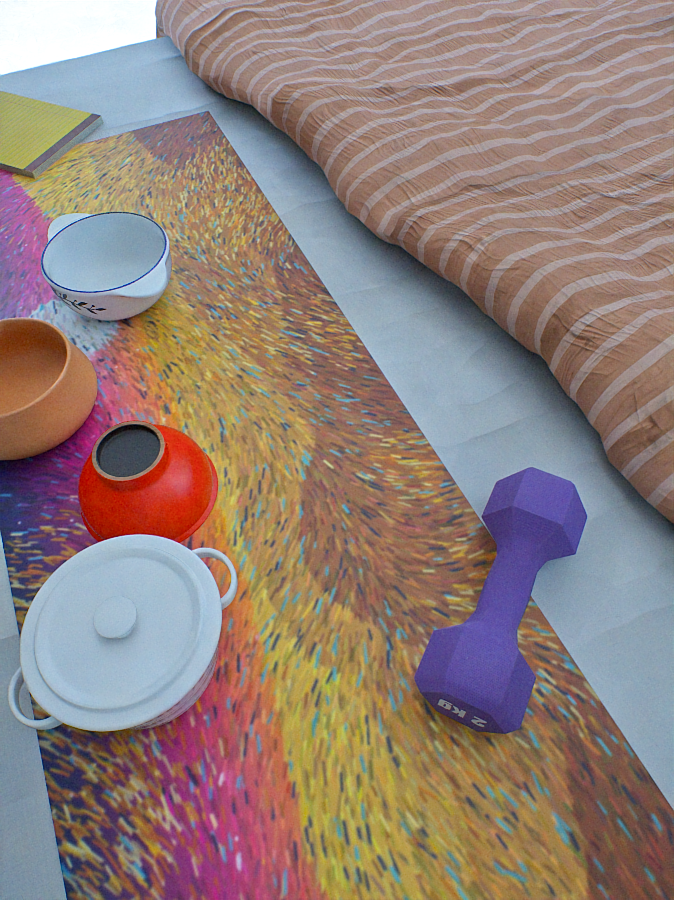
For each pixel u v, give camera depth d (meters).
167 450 0.532
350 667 0.488
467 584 0.522
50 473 0.595
